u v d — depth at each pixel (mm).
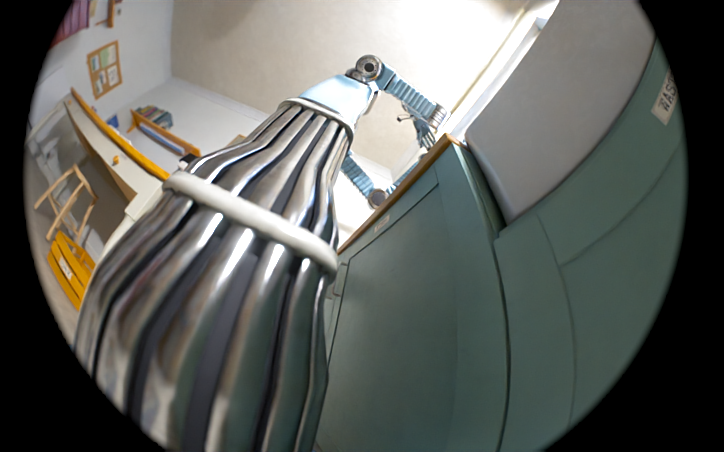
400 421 121
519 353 85
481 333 140
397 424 119
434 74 1512
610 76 69
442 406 104
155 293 72
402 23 1258
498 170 267
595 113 104
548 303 92
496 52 1078
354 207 1843
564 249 102
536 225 146
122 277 61
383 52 1465
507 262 162
